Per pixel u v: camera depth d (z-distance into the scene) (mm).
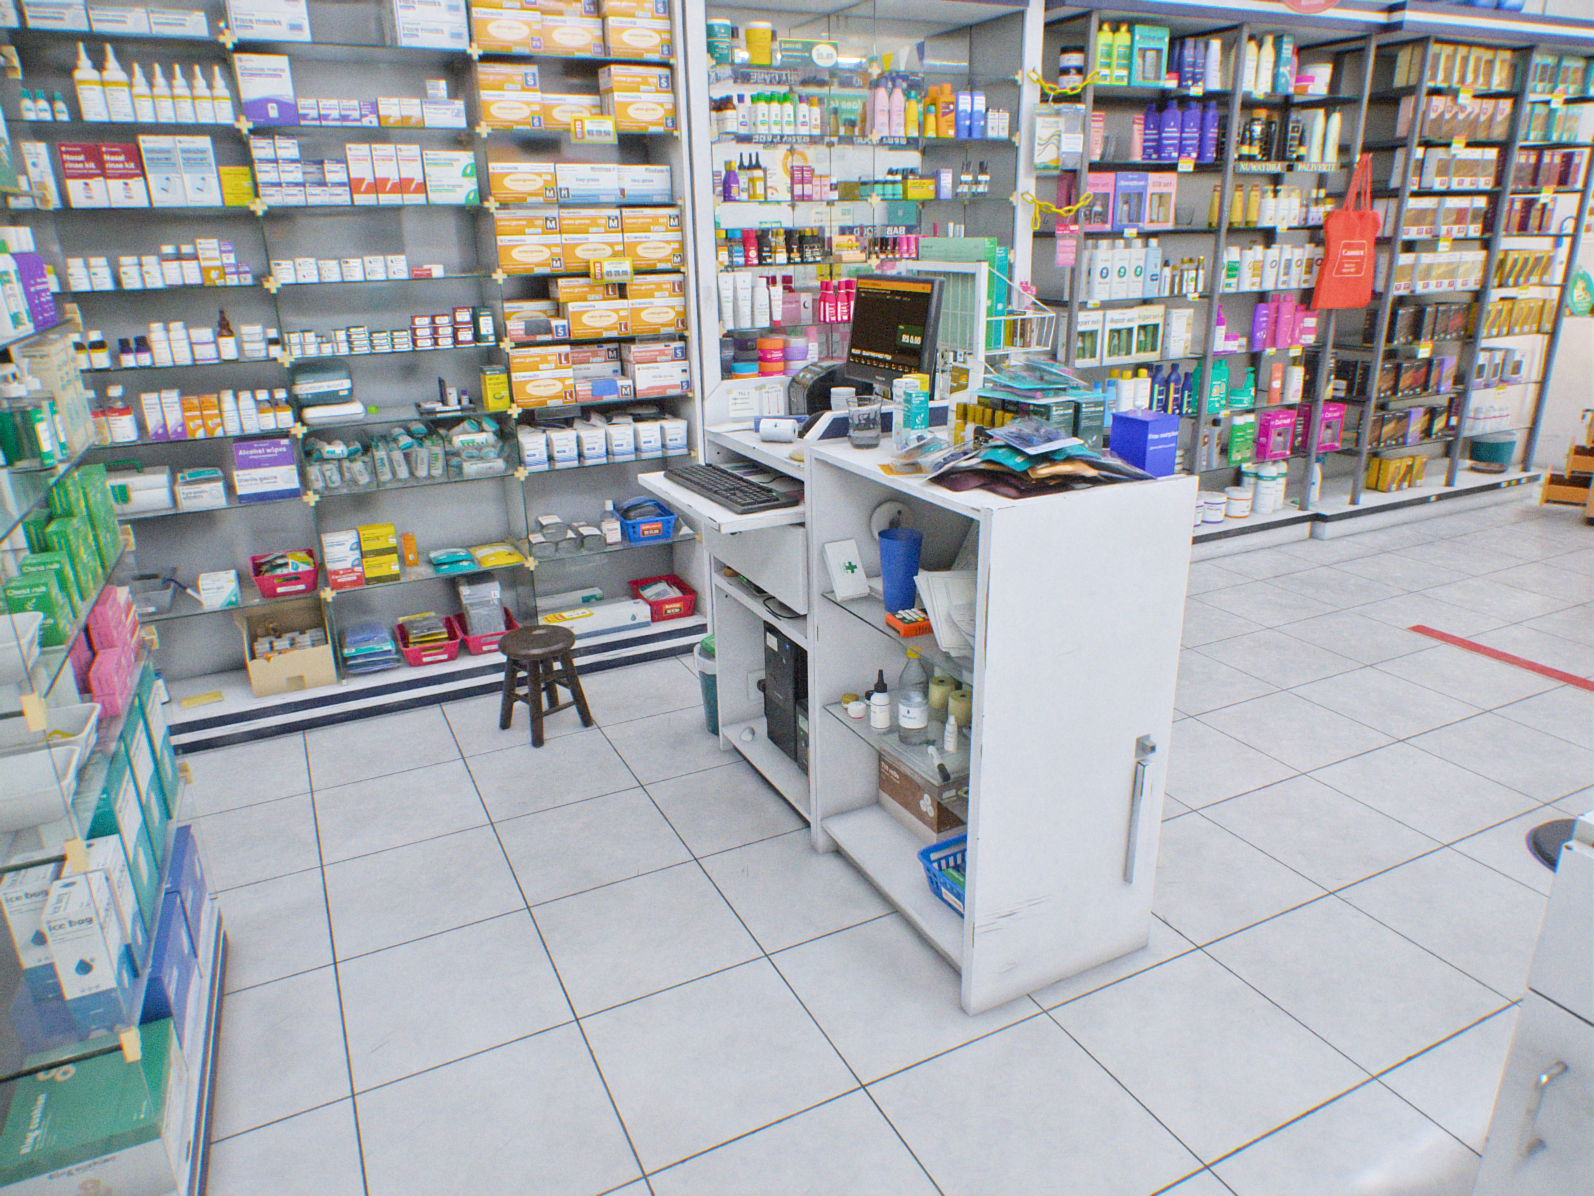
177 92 2700
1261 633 3889
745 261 3547
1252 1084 1875
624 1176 1718
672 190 3404
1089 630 1884
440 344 3162
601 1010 2083
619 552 3921
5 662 1312
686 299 3455
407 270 3076
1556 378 6133
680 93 3220
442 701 3449
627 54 3154
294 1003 2119
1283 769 2935
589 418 3554
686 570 3911
